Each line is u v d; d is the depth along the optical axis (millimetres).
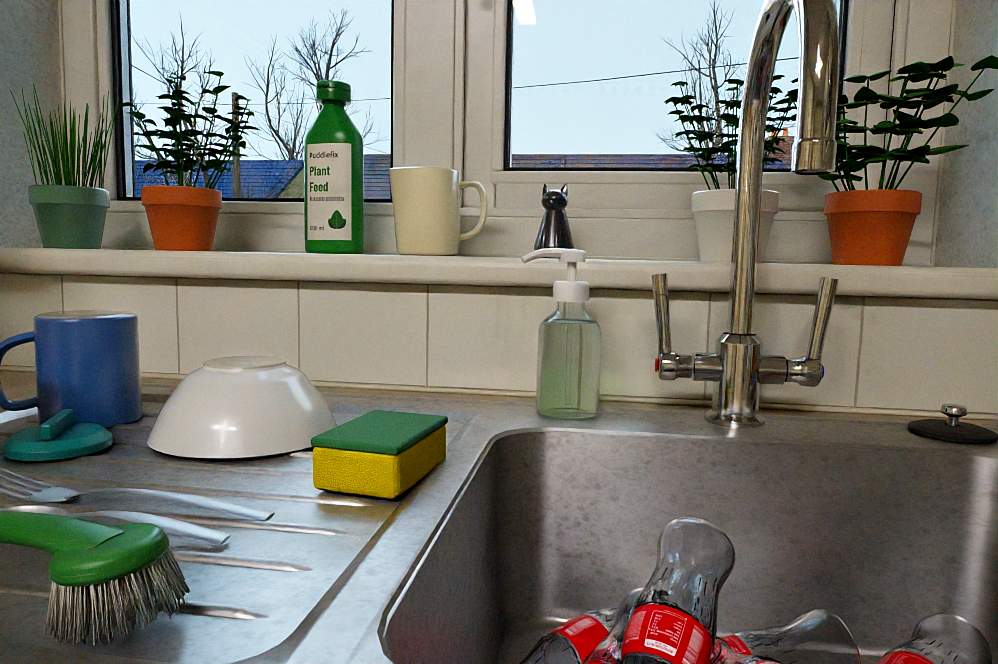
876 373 692
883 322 685
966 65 781
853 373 695
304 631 264
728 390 617
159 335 803
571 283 618
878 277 661
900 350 686
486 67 917
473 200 938
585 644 487
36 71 941
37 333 569
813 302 693
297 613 289
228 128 841
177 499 392
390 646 279
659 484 585
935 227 837
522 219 913
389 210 944
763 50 557
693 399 721
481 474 499
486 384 752
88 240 852
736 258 613
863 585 565
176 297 794
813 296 692
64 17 977
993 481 540
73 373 567
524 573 595
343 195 837
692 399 721
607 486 592
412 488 449
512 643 568
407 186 785
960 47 796
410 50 911
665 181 898
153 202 805
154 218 815
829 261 860
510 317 740
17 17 906
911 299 679
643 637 401
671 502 585
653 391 726
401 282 735
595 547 595
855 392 696
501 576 569
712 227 732
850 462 562
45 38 953
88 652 257
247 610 287
